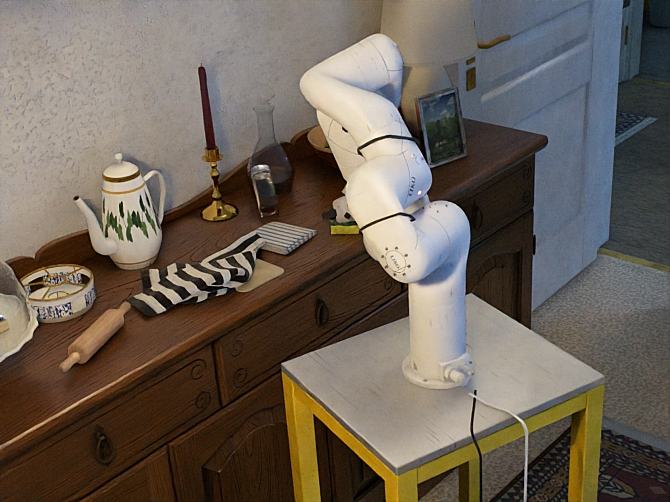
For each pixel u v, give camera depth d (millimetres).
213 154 2403
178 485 2103
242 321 2083
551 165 3522
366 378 1854
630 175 4688
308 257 2258
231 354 2116
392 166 1658
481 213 2669
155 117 2388
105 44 2233
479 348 1919
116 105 2297
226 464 2193
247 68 2564
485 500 2829
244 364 2151
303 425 1949
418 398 1791
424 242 1646
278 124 2698
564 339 3518
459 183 2561
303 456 1978
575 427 1871
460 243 1720
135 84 2321
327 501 2509
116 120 2307
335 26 2764
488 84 3082
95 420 1884
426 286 1749
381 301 2460
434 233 1669
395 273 1673
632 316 3623
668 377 3287
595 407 1837
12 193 2157
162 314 2076
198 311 2078
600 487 2839
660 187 4555
